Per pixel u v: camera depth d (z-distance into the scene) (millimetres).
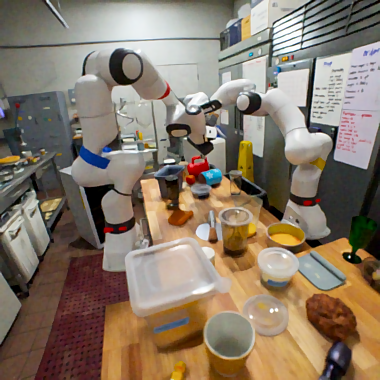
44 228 2207
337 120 1419
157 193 1335
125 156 704
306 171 832
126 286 1770
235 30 2553
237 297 586
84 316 1504
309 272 631
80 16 3450
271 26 1925
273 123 2166
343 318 440
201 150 1041
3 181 1747
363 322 472
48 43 3481
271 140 2261
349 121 1330
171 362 437
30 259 1805
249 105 878
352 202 1420
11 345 1328
